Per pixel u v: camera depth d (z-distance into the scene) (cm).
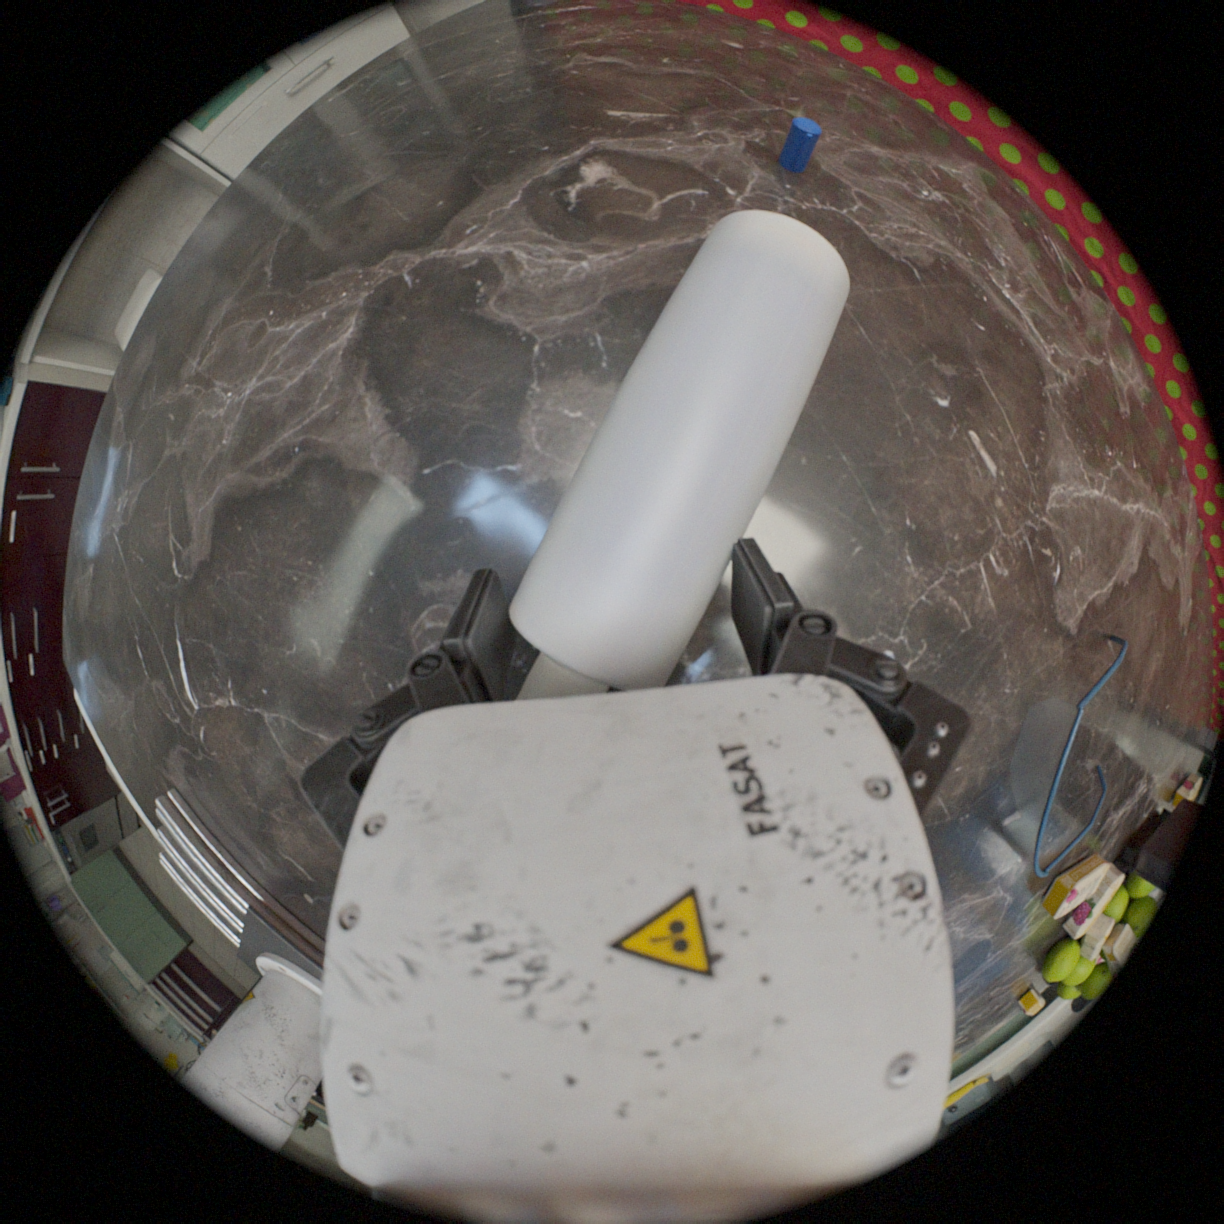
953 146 11.2
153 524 20.8
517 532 18.8
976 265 14.0
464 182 16.2
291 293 17.8
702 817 5.6
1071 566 16.3
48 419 36.7
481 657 12.1
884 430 16.8
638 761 6.7
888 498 17.3
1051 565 16.5
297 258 17.3
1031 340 14.3
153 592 21.6
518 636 19.5
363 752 9.7
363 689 20.6
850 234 15.1
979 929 20.5
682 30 11.4
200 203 57.3
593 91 14.2
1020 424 15.6
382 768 7.3
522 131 15.2
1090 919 15.6
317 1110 60.2
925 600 17.7
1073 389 14.3
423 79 13.9
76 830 82.3
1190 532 12.5
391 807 6.5
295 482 19.3
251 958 23.2
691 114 14.2
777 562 18.2
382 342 18.0
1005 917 20.2
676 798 6.0
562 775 6.6
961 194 12.7
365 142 15.5
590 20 11.5
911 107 10.7
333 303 17.8
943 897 20.1
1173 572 14.0
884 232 14.7
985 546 17.0
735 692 7.8
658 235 16.2
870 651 9.6
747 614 12.8
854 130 12.9
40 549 50.7
